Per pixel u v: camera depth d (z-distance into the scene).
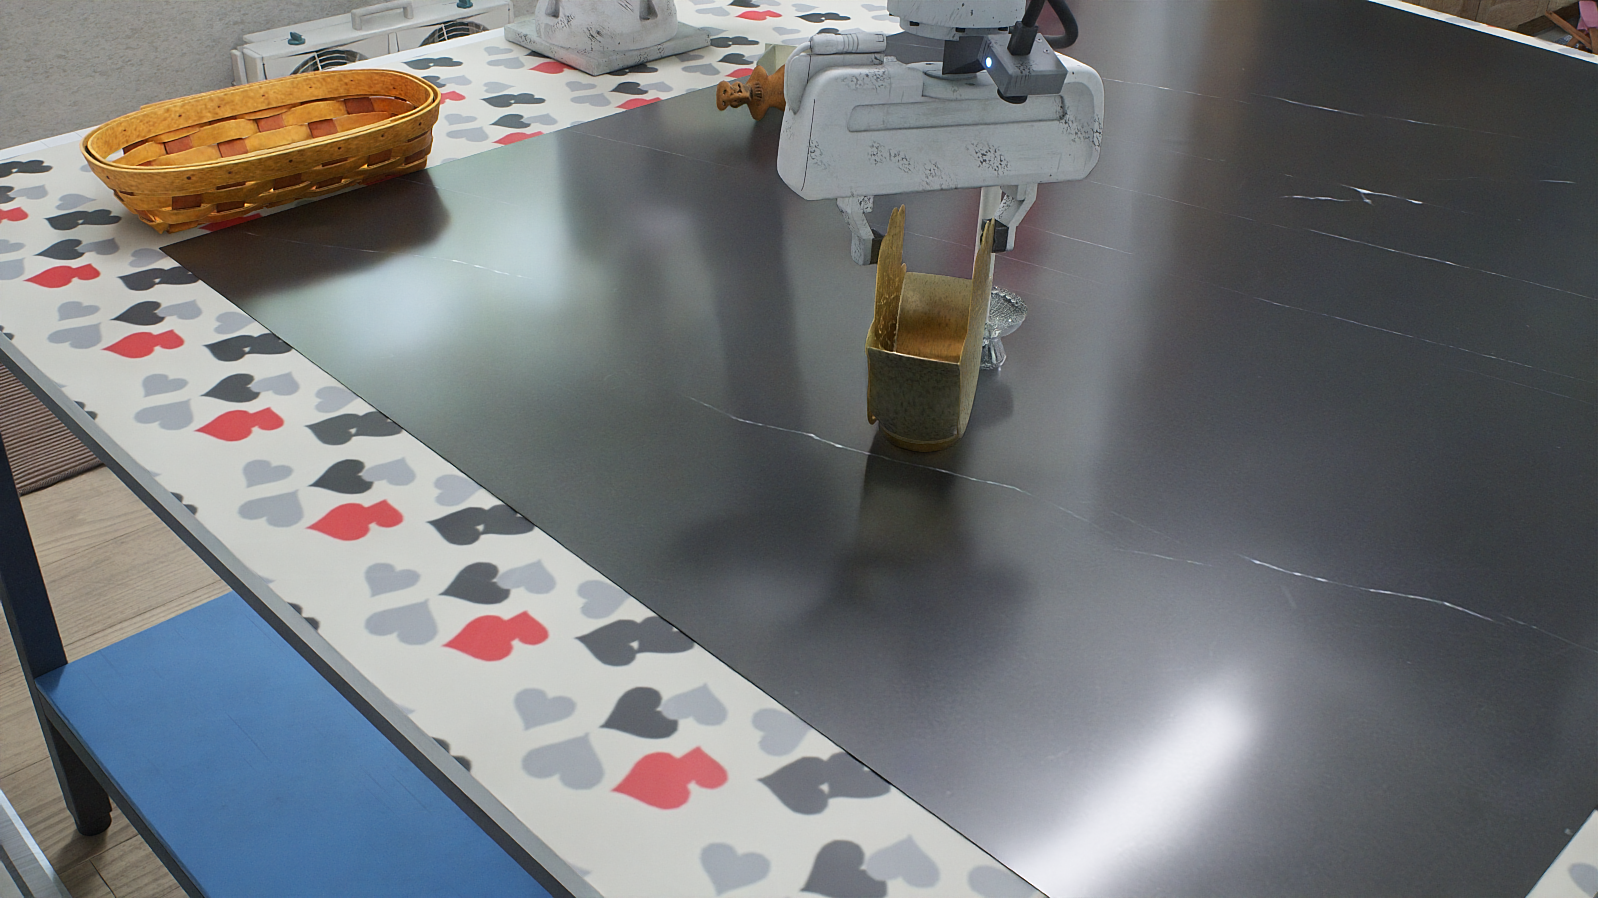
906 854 0.692
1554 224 1.316
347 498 0.909
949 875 0.682
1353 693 0.792
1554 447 1.005
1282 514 0.928
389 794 1.390
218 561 0.920
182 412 0.982
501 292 1.135
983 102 0.899
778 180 1.328
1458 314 1.163
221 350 1.051
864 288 1.161
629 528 0.892
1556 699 0.793
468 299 1.124
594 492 0.922
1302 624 0.839
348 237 1.205
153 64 2.912
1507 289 1.203
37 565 1.453
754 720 0.762
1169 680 0.796
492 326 1.090
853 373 1.052
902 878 0.680
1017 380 1.052
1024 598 0.850
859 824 0.706
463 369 1.038
